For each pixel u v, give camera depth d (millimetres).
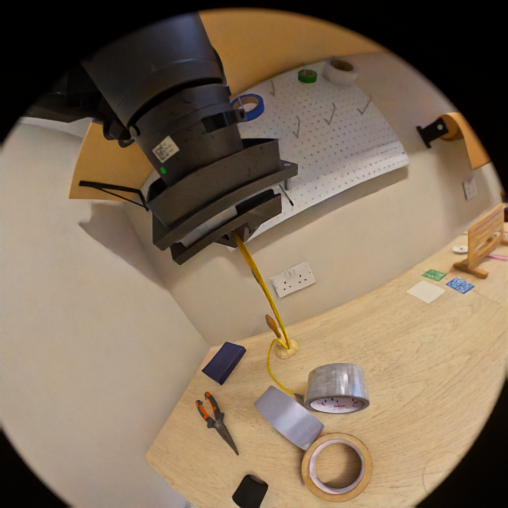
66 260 229
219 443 192
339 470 62
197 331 680
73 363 172
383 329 225
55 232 191
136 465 130
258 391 303
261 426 204
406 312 200
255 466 122
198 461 152
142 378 338
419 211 193
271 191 79
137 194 459
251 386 331
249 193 64
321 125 192
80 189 208
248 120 216
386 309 259
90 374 202
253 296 507
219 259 485
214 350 636
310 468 75
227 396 332
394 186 206
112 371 265
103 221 387
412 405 67
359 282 372
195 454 171
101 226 376
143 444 196
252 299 513
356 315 329
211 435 218
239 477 106
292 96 160
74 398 128
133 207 492
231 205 69
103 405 185
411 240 245
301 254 401
